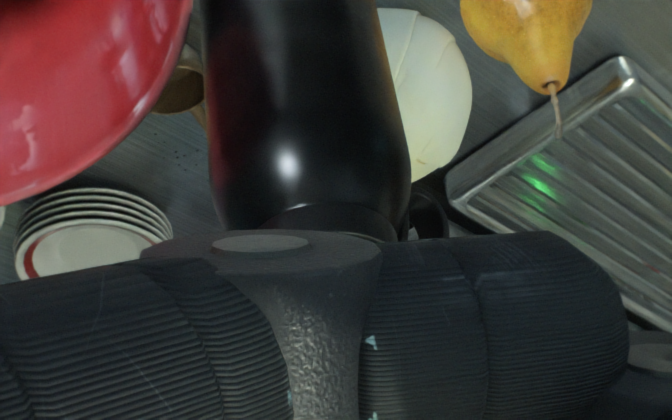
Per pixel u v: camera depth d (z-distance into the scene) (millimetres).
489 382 83
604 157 695
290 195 309
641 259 768
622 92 606
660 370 91
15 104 450
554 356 84
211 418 66
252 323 71
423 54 516
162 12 384
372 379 79
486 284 84
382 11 536
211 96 349
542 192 683
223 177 324
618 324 88
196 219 702
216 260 79
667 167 679
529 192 717
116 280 69
